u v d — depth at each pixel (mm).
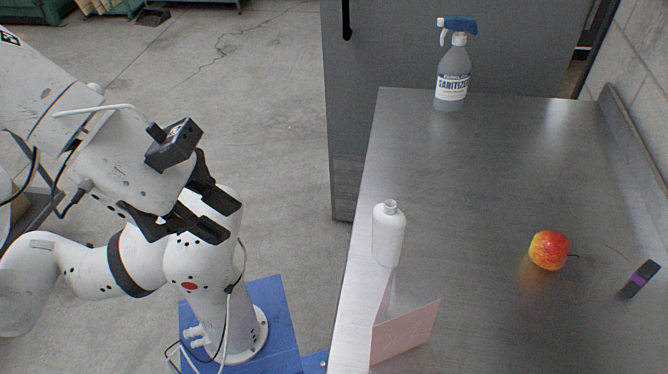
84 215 2085
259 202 2095
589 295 725
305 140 2430
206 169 486
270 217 2022
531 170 953
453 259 792
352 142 1615
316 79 2904
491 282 753
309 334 1593
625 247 792
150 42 3440
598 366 639
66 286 1791
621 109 1004
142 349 1578
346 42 1324
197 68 3092
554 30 1176
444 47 1275
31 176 425
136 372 1516
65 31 3686
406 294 744
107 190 390
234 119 2610
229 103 2740
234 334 711
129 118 422
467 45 1256
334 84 1444
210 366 758
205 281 569
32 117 357
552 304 717
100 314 1690
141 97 2843
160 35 3527
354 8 1242
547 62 1246
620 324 685
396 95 1193
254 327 758
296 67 3035
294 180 2197
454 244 816
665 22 894
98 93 426
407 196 912
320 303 1684
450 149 1017
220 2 3984
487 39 1232
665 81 875
